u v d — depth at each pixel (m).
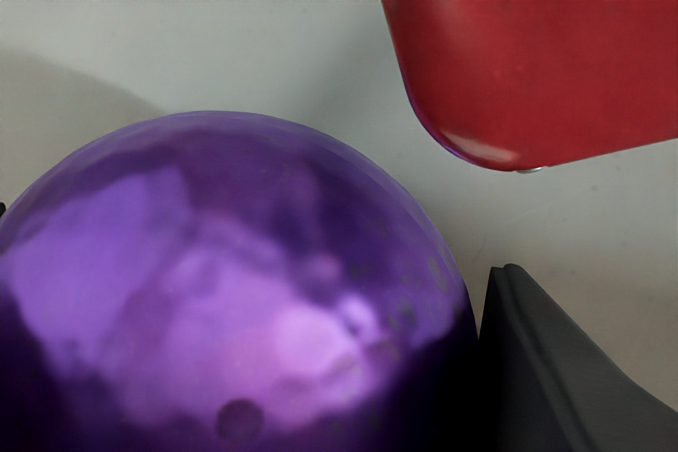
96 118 0.118
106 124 0.118
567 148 0.069
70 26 0.116
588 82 0.066
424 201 0.114
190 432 0.078
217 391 0.078
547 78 0.067
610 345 0.115
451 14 0.067
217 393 0.078
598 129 0.068
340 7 0.110
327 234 0.083
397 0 0.068
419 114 0.070
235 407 0.078
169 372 0.078
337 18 0.110
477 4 0.066
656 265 0.111
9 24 0.117
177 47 0.114
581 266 0.113
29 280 0.083
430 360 0.086
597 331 0.115
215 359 0.078
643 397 0.076
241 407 0.078
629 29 0.065
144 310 0.079
